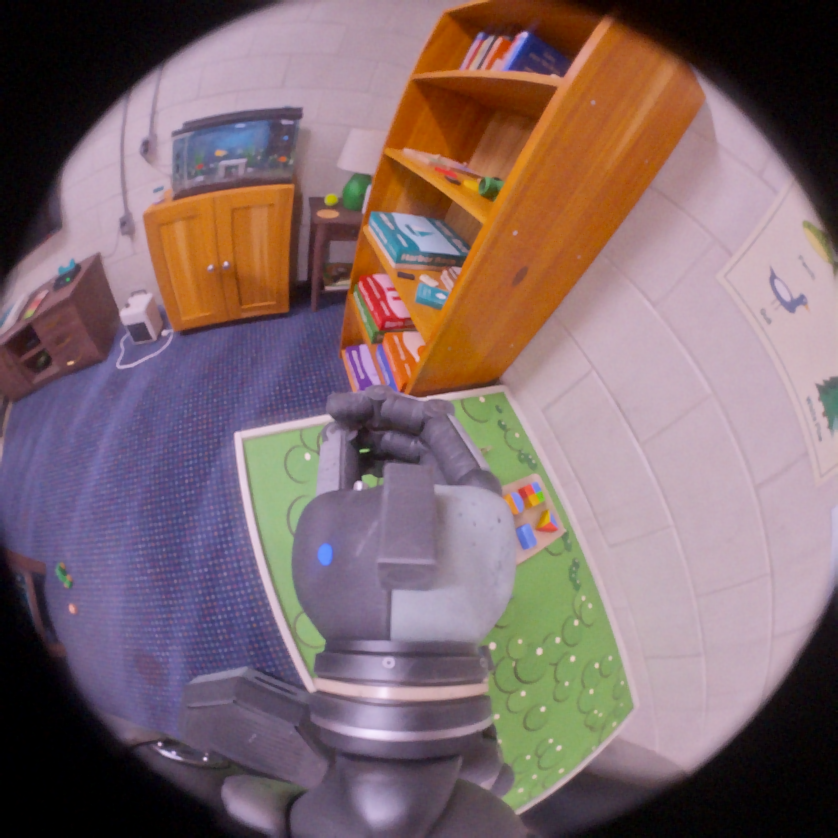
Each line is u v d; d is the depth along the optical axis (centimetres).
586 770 42.9
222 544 77.4
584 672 43.4
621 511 53.3
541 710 36.5
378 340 91.6
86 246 46.9
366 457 17.7
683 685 27.1
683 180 22.6
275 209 82.0
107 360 84.2
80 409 66.9
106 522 57.0
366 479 54.6
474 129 54.7
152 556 62.4
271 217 84.8
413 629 6.4
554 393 67.0
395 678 5.1
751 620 17.7
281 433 53.2
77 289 47.1
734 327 25.7
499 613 8.5
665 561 42.2
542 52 17.7
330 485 12.3
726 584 27.0
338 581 7.5
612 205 33.5
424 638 6.4
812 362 11.5
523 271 44.8
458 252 71.1
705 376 33.2
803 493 13.8
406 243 64.8
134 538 61.5
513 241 37.7
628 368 47.8
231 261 91.8
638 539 49.3
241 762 21.8
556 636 47.7
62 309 42.2
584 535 63.6
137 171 41.2
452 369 67.2
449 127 53.0
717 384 31.1
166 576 61.7
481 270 41.7
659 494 44.5
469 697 5.3
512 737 31.7
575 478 65.2
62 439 55.3
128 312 78.3
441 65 32.0
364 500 9.1
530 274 46.0
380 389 15.4
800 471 15.1
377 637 6.4
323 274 140.1
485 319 54.2
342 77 54.2
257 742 29.7
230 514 83.8
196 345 110.2
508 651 43.9
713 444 33.0
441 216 84.3
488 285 45.5
